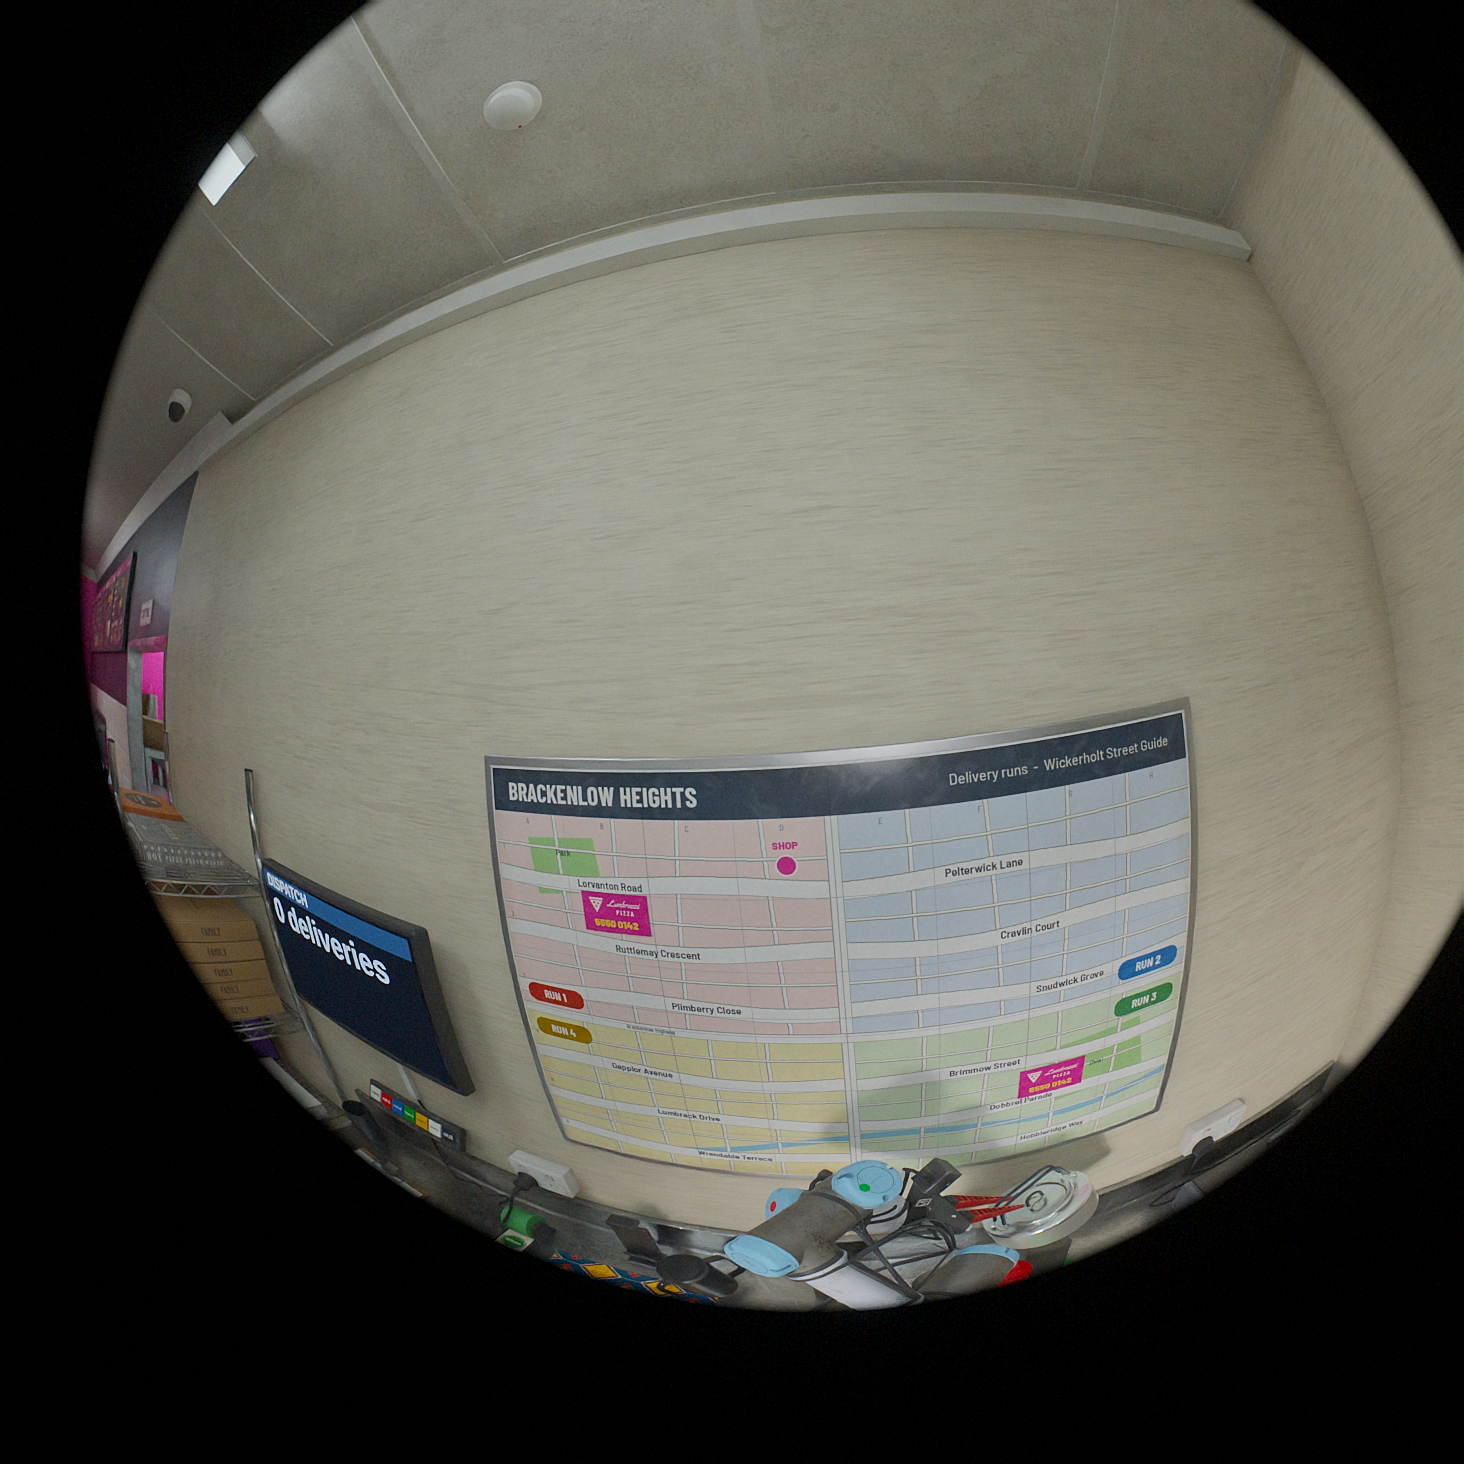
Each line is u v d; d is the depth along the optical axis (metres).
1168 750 0.572
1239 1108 0.332
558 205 0.826
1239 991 0.459
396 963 0.502
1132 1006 0.477
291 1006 0.525
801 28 0.534
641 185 0.826
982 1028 0.500
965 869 0.565
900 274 0.818
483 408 0.834
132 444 0.747
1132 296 0.776
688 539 0.724
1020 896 0.547
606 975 0.558
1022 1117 0.442
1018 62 0.570
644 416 0.785
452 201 0.727
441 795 0.658
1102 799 0.567
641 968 0.559
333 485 0.848
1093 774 0.577
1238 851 0.532
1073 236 0.824
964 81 0.630
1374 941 0.399
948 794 0.591
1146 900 0.522
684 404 0.783
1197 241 0.781
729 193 0.877
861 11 0.500
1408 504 0.500
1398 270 0.355
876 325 0.791
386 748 0.685
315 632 0.759
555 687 0.687
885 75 0.631
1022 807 0.577
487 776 0.645
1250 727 0.577
